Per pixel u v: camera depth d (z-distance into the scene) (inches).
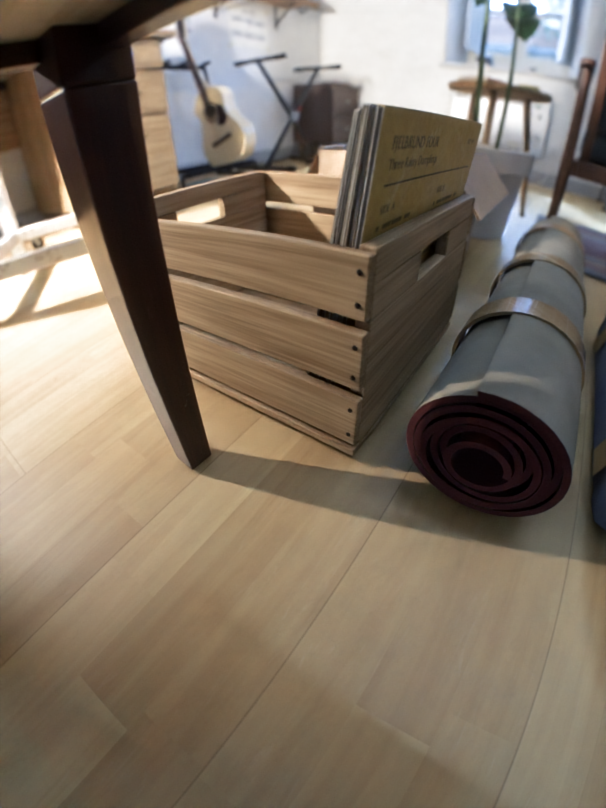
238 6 68.43
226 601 11.65
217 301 14.86
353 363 12.60
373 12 82.70
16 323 27.68
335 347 12.65
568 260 21.08
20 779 6.68
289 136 107.75
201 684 9.60
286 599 11.74
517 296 16.77
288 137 107.61
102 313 27.63
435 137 10.99
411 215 12.74
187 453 14.83
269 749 8.27
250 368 16.28
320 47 98.02
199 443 15.20
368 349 12.48
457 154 13.85
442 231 14.81
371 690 9.50
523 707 8.63
